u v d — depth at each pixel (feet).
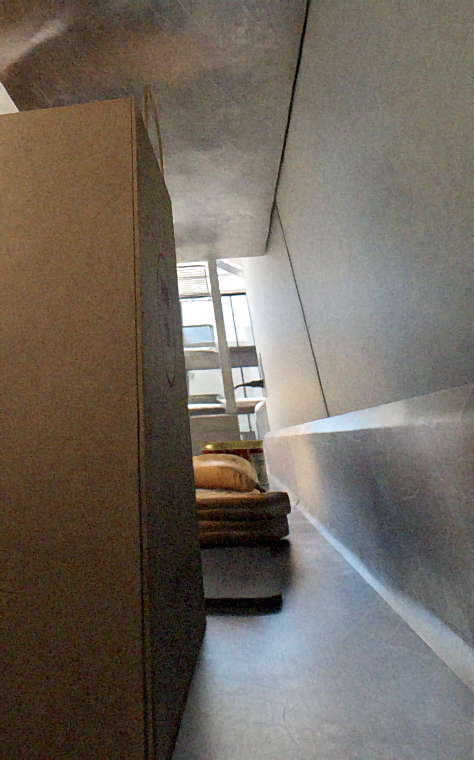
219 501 1.567
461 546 0.678
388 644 0.795
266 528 1.536
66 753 0.481
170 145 2.047
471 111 0.674
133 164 0.942
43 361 0.730
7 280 0.828
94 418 0.669
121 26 1.456
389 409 0.988
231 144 2.057
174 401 0.945
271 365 3.909
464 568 0.678
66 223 0.881
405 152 0.902
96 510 0.602
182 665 0.650
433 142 0.792
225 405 3.105
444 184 0.774
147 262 0.882
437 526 0.753
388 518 1.001
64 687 0.510
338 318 1.558
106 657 0.519
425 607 0.853
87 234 0.859
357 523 1.279
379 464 1.014
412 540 0.874
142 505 0.597
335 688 0.663
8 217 0.912
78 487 0.621
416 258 0.914
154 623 0.543
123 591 0.550
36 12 1.397
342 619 0.911
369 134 1.074
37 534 0.597
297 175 1.909
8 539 0.599
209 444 2.255
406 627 0.861
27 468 0.644
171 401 0.908
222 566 1.266
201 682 0.694
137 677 0.505
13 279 0.827
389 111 0.950
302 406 2.557
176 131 1.956
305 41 1.521
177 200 2.513
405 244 0.956
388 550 1.031
